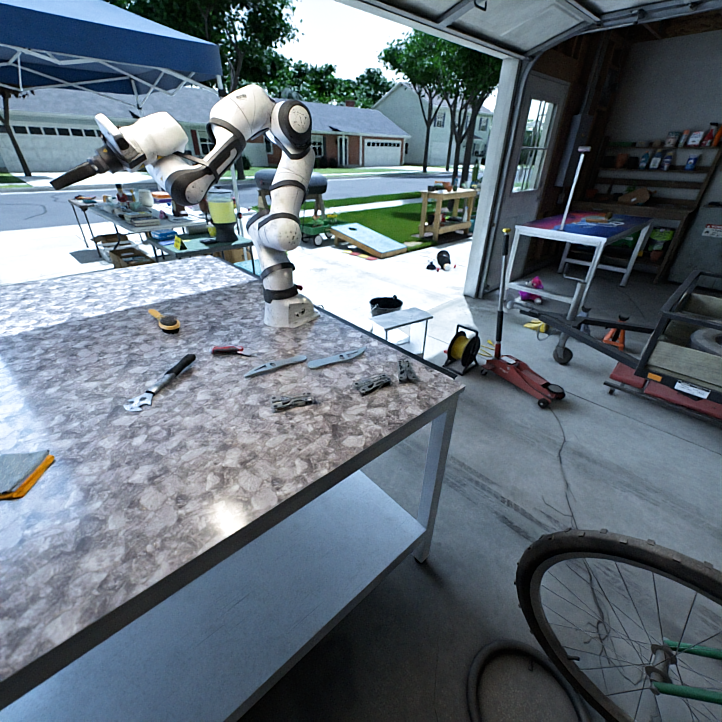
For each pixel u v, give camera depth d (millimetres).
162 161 961
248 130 1056
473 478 1836
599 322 2719
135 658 982
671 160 4493
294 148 1144
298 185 1171
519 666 1172
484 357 2922
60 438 823
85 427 856
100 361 1117
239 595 1120
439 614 1297
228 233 3170
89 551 597
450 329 3372
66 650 511
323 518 1356
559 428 2183
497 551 1504
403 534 1306
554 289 4414
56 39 2561
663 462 1959
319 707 1079
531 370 2514
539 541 946
